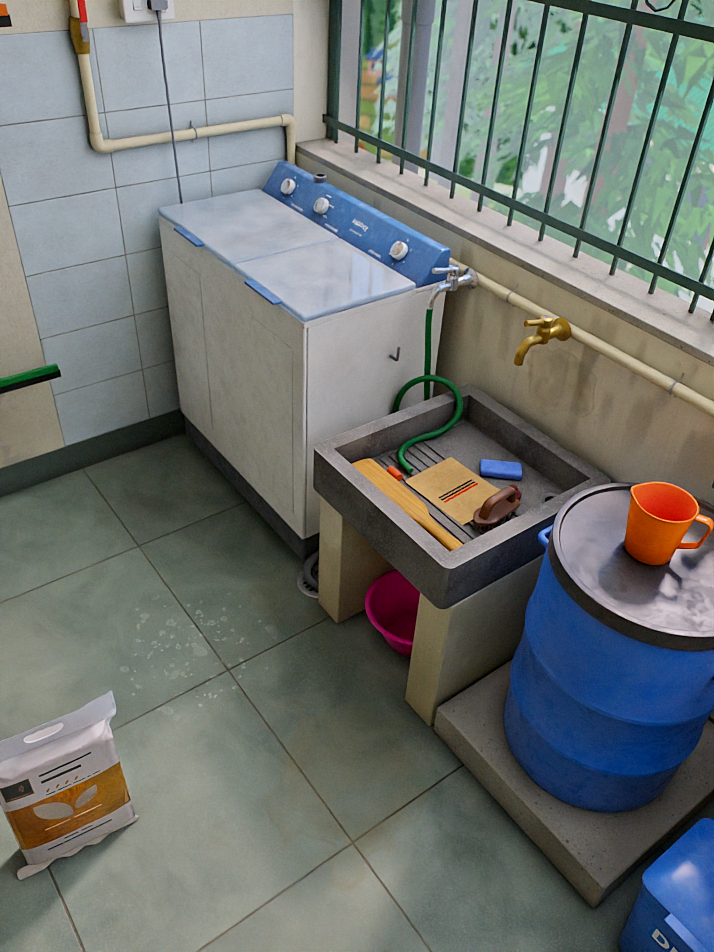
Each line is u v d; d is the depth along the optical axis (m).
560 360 1.896
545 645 1.545
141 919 1.594
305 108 2.457
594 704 1.487
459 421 2.135
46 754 1.477
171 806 1.779
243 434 2.359
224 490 2.633
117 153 2.184
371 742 1.929
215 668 2.076
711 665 1.377
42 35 1.923
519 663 1.702
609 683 1.442
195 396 2.571
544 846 1.718
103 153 2.162
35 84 1.972
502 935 1.602
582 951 1.586
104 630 2.156
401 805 1.807
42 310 2.299
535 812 1.705
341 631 2.192
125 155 2.200
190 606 2.236
